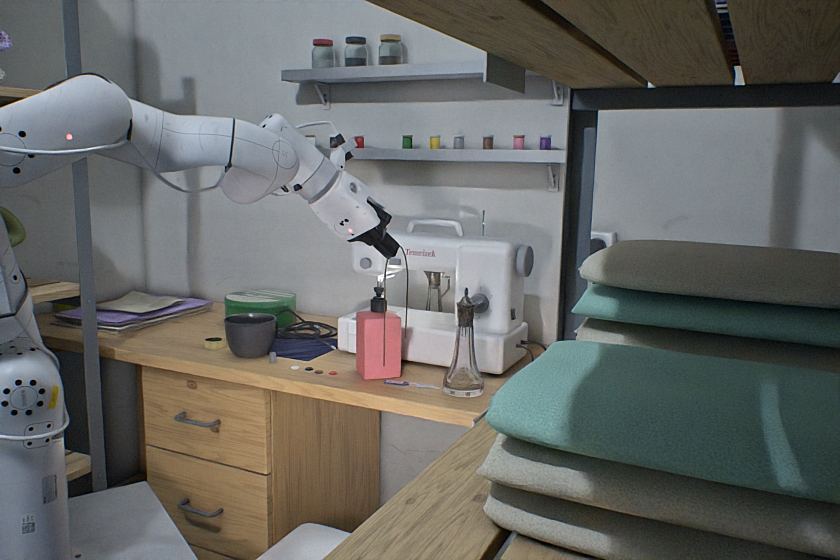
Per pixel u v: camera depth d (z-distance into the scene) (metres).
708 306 0.711
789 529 0.437
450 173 1.786
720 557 0.468
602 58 0.712
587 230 1.045
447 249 1.502
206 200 2.146
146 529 1.078
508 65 0.762
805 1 0.454
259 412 1.491
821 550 0.429
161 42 2.133
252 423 1.504
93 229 2.103
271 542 1.547
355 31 1.844
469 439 0.712
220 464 1.565
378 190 1.883
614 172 1.610
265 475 1.514
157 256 2.268
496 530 0.536
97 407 1.564
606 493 0.483
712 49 0.644
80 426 2.125
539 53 0.686
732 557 0.467
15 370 0.863
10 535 0.895
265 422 1.489
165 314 1.915
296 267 2.036
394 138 1.840
